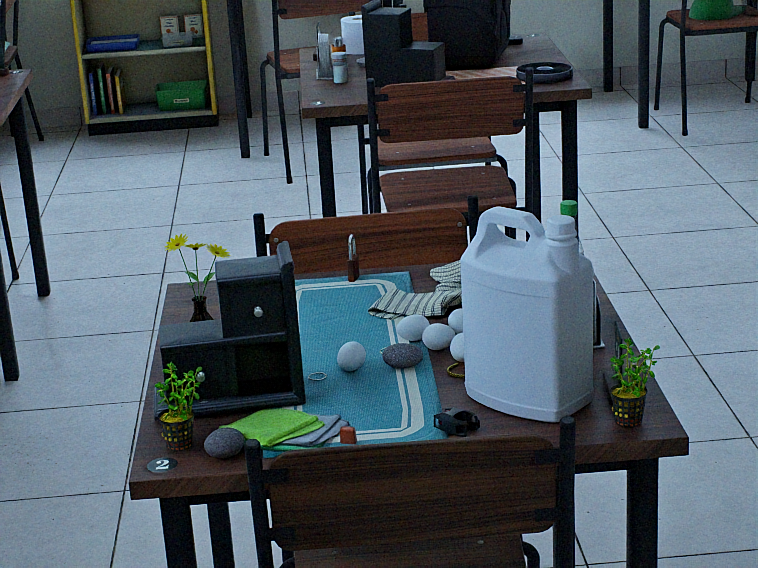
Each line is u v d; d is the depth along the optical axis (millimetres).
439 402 2286
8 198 6059
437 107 4007
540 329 2148
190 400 2176
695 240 5122
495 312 2184
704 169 5886
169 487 2112
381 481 2033
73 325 4714
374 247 2953
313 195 5860
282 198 5846
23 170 4821
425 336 2460
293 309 2248
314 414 2255
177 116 6877
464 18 4319
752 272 4807
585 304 2181
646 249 5066
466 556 2430
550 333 2144
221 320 2259
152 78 7070
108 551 3399
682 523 3370
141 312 4785
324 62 4387
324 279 2817
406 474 2029
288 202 5793
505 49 4641
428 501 2054
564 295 2136
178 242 2412
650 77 7257
